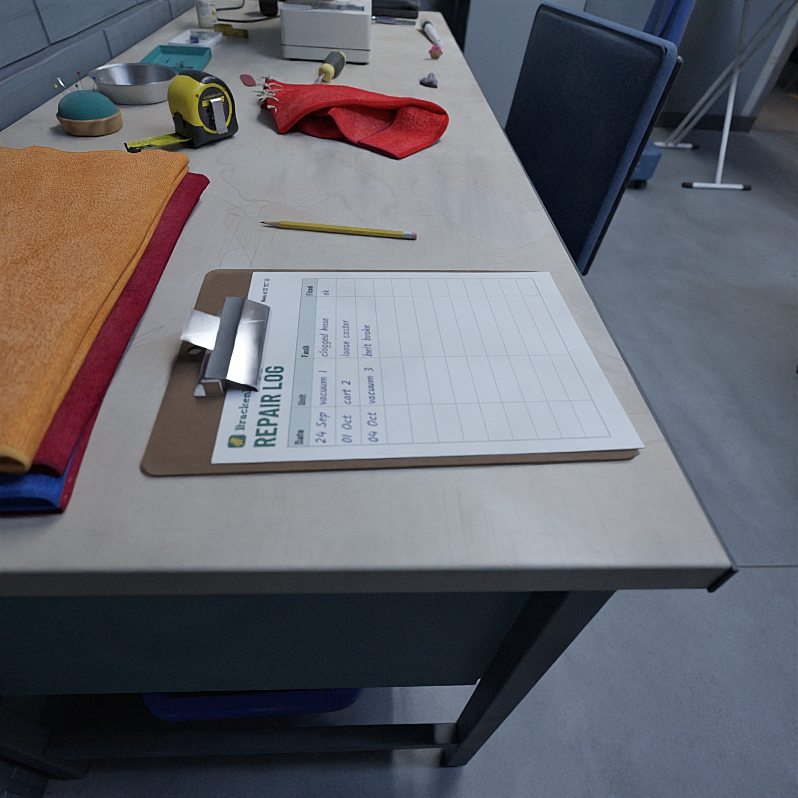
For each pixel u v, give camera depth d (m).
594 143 0.921
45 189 0.438
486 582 0.283
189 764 0.824
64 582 0.265
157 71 0.829
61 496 0.276
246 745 0.708
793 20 3.025
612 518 0.297
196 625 0.468
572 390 0.368
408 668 0.582
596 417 0.349
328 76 0.910
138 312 0.369
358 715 0.887
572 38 0.948
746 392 1.557
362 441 0.322
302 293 0.435
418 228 0.540
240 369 0.348
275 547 0.272
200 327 0.363
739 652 1.003
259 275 0.451
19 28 0.700
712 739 0.894
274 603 0.438
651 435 0.346
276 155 0.661
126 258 0.379
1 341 0.299
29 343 0.299
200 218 0.527
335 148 0.691
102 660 0.526
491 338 0.406
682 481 0.320
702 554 0.284
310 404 0.343
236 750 0.704
